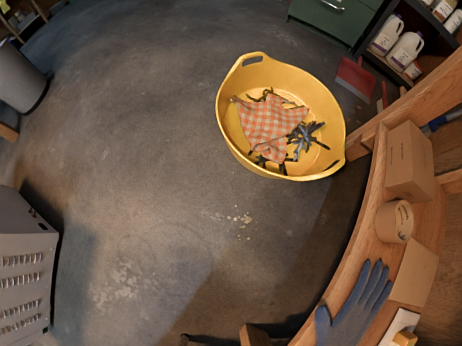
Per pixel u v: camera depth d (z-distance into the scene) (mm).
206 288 418
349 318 184
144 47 720
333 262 435
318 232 469
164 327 367
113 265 425
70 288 377
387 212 227
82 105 611
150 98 611
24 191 478
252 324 378
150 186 509
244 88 596
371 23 675
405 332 131
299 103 607
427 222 240
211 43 719
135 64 678
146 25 800
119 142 553
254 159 535
